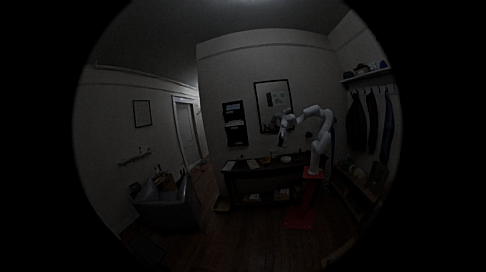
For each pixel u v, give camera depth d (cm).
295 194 105.1
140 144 139.3
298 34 97.6
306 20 66.8
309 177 71.7
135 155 123.1
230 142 137.7
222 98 135.5
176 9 43.3
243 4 57.9
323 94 108.6
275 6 56.3
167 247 42.9
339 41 62.1
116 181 66.2
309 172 77.2
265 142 134.2
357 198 45.5
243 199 124.7
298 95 117.0
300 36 97.8
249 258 44.7
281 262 29.3
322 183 123.7
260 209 122.9
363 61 35.4
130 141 116.9
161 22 52.4
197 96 376.4
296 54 106.7
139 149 132.6
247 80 126.1
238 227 94.9
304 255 26.4
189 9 51.3
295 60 109.0
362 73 42.6
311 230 57.3
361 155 70.7
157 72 169.2
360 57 37.5
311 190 74.9
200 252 51.0
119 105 93.5
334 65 94.1
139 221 63.2
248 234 81.4
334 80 99.7
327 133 60.7
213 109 139.9
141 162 133.5
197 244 63.1
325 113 65.3
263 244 62.2
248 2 54.3
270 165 108.8
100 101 49.6
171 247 45.7
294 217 89.0
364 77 44.2
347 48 54.2
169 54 128.1
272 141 132.3
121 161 85.5
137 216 72.2
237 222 104.0
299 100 117.8
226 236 80.5
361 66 39.1
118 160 83.5
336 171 111.4
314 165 72.7
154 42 81.3
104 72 42.2
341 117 106.0
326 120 65.7
